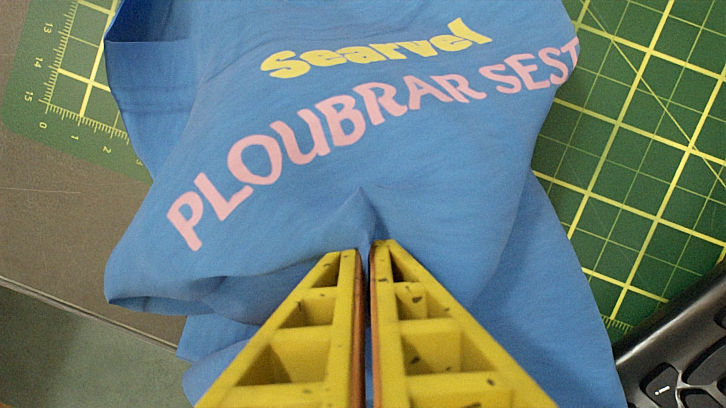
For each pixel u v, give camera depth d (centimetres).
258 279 11.6
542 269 12.5
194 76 15.3
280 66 11.2
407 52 12.1
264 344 6.4
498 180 9.9
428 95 10.5
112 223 17.0
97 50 16.2
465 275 9.9
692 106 15.3
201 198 9.6
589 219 15.8
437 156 9.9
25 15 16.5
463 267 9.8
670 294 15.9
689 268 15.8
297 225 9.5
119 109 15.1
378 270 8.6
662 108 15.3
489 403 5.3
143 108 15.4
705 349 14.0
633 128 15.4
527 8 12.8
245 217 9.4
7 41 16.6
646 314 16.0
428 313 7.8
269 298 12.1
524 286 12.2
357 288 8.1
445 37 13.1
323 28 13.5
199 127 10.7
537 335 13.0
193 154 10.1
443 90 10.7
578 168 15.7
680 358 14.2
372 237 10.4
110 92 16.3
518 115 10.8
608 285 16.0
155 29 15.6
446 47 12.5
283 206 9.6
